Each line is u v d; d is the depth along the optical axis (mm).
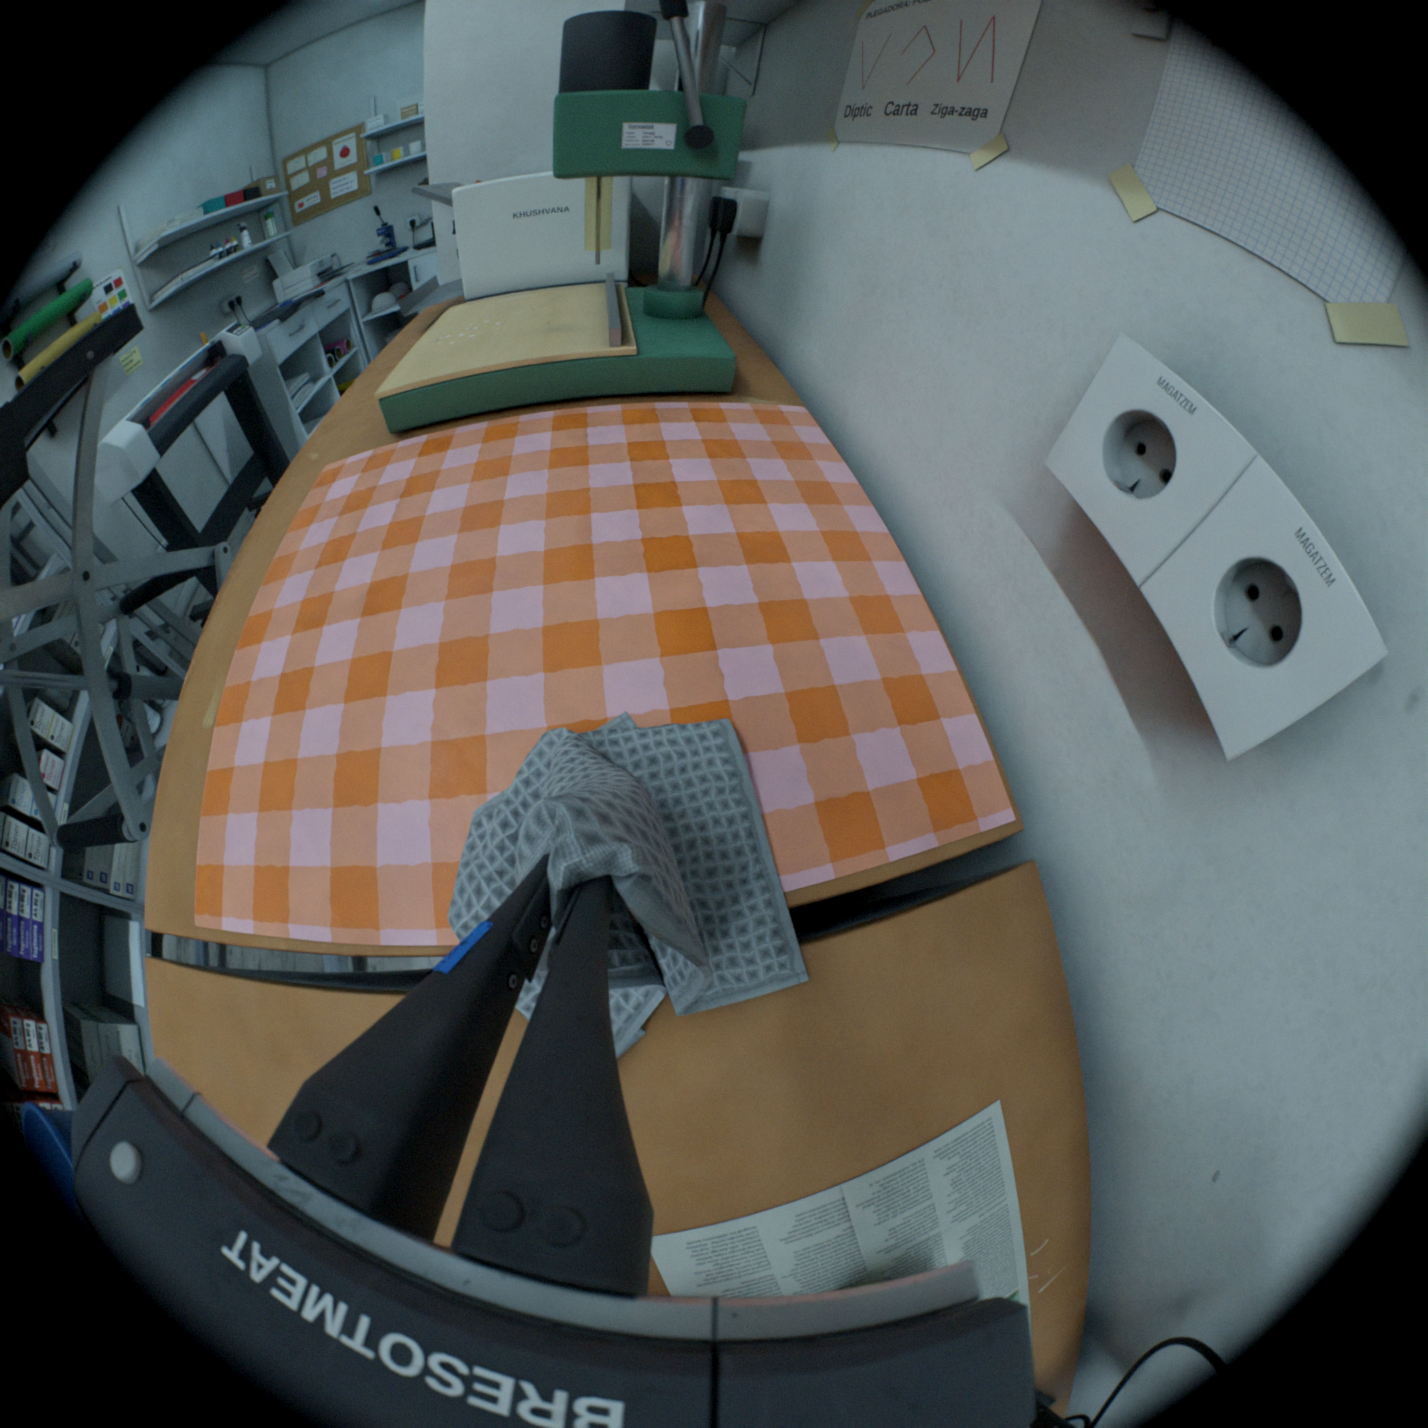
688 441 397
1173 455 114
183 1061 97
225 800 191
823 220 330
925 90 116
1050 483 211
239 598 264
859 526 365
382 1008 166
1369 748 51
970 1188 145
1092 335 143
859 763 264
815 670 290
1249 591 98
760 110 324
